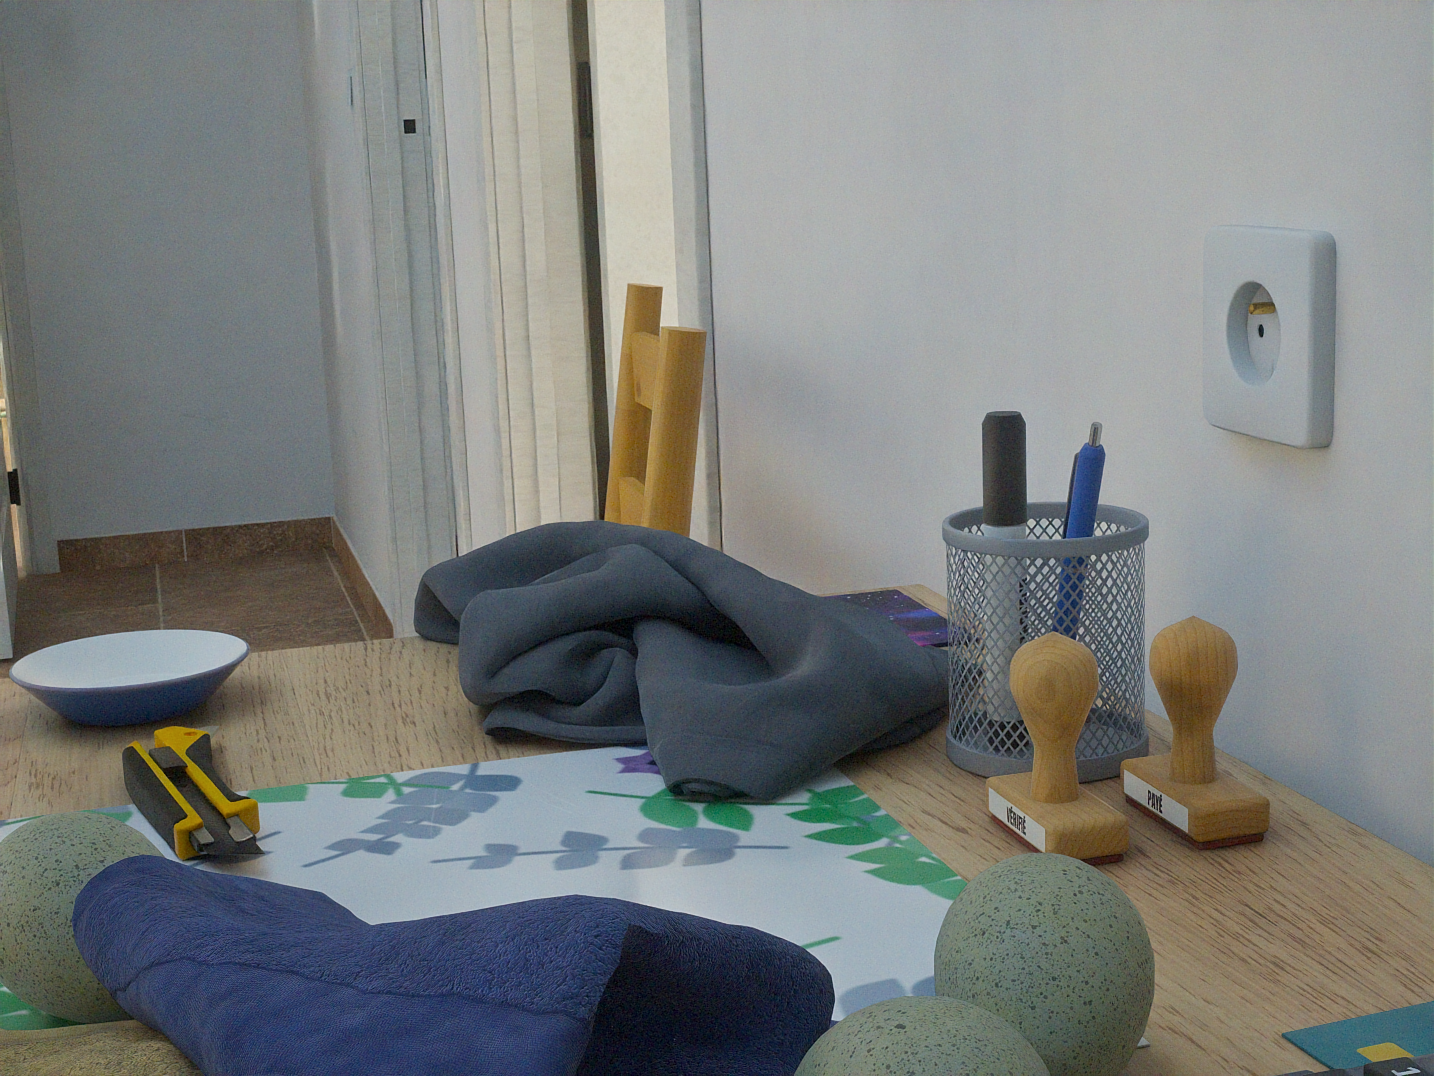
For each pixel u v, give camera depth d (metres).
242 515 5.171
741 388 1.552
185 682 0.932
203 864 0.760
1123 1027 0.532
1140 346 0.925
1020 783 0.763
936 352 1.163
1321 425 0.778
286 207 5.067
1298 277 0.773
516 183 2.514
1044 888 0.547
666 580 0.929
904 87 1.174
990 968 0.536
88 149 4.920
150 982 0.529
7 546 4.510
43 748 0.917
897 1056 0.459
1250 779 0.809
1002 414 0.824
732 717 0.818
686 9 1.562
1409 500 0.737
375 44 3.747
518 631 0.894
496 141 2.499
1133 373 0.934
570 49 2.529
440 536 3.941
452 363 2.918
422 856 0.759
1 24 4.819
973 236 1.097
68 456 5.032
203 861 0.763
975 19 1.068
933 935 0.667
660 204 2.509
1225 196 0.841
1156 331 0.909
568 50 2.503
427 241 3.835
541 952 0.489
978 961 0.540
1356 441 0.766
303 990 0.498
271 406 5.143
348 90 3.896
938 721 0.897
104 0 4.871
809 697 0.826
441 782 0.844
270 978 0.505
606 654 0.903
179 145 4.974
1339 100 0.756
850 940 0.666
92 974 0.597
